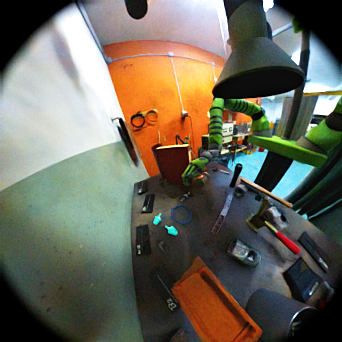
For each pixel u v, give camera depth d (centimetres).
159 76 75.2
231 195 30.1
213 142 35.0
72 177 12.1
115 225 21.7
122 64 45.8
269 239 11.3
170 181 46.5
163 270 13.7
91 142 22.3
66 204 8.6
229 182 36.5
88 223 12.3
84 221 11.5
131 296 7.6
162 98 99.9
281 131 27.7
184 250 18.3
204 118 145.6
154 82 79.5
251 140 43.3
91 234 11.5
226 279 8.8
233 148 181.9
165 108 111.7
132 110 95.1
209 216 25.8
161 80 80.4
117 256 14.4
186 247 19.0
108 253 12.6
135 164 89.3
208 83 100.1
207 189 37.0
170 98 103.6
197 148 166.2
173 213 30.7
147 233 24.4
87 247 8.7
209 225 23.1
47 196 5.2
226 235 18.4
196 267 7.3
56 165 8.0
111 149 39.7
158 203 36.8
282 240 7.5
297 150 14.9
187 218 27.5
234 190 31.6
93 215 15.0
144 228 26.2
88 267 6.1
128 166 62.6
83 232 9.8
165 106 109.7
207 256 15.3
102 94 33.0
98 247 11.2
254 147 222.8
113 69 45.8
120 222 25.3
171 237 22.6
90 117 21.9
